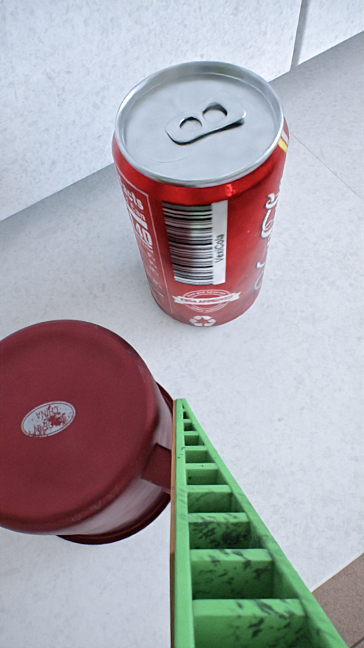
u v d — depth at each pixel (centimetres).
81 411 15.5
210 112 16.1
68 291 26.8
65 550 20.8
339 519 20.4
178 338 24.9
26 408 15.7
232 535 8.4
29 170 22.5
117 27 19.2
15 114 19.8
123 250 27.7
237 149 15.2
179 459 11.2
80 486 14.3
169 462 15.2
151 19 19.8
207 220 15.7
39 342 16.7
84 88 20.6
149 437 14.9
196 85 16.8
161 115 16.2
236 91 16.5
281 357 23.9
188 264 18.5
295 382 23.2
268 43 24.5
